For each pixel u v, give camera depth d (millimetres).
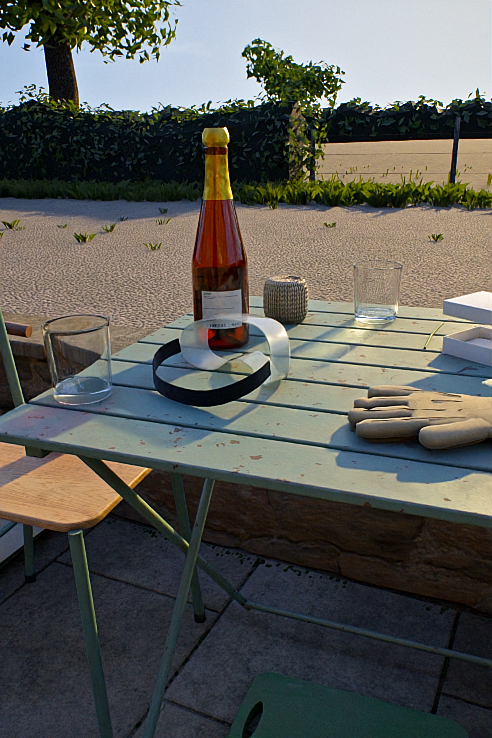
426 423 662
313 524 1615
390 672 1329
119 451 672
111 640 1431
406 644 1330
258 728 1176
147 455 662
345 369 892
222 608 1525
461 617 1475
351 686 1297
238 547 1756
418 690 1284
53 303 4451
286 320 1105
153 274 5328
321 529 1610
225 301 957
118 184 12008
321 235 7192
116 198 11956
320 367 902
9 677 1339
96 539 1795
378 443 677
